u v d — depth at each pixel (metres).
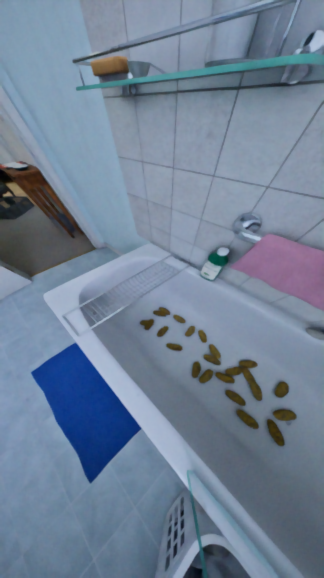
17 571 0.522
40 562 0.532
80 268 1.486
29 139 0.785
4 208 2.331
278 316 0.577
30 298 1.268
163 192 0.538
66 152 0.781
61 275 1.431
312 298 0.375
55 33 0.384
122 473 0.655
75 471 0.662
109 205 0.911
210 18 0.163
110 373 0.469
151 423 0.394
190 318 0.992
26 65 0.525
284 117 0.245
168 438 0.375
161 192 0.544
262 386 0.749
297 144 0.257
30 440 0.727
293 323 0.558
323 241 0.335
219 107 0.285
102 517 0.587
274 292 0.546
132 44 0.219
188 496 0.572
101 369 0.477
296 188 0.299
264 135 0.274
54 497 0.619
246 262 0.428
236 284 0.659
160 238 0.793
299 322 0.560
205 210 0.478
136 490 0.625
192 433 0.437
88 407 0.796
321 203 0.291
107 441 0.715
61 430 0.747
